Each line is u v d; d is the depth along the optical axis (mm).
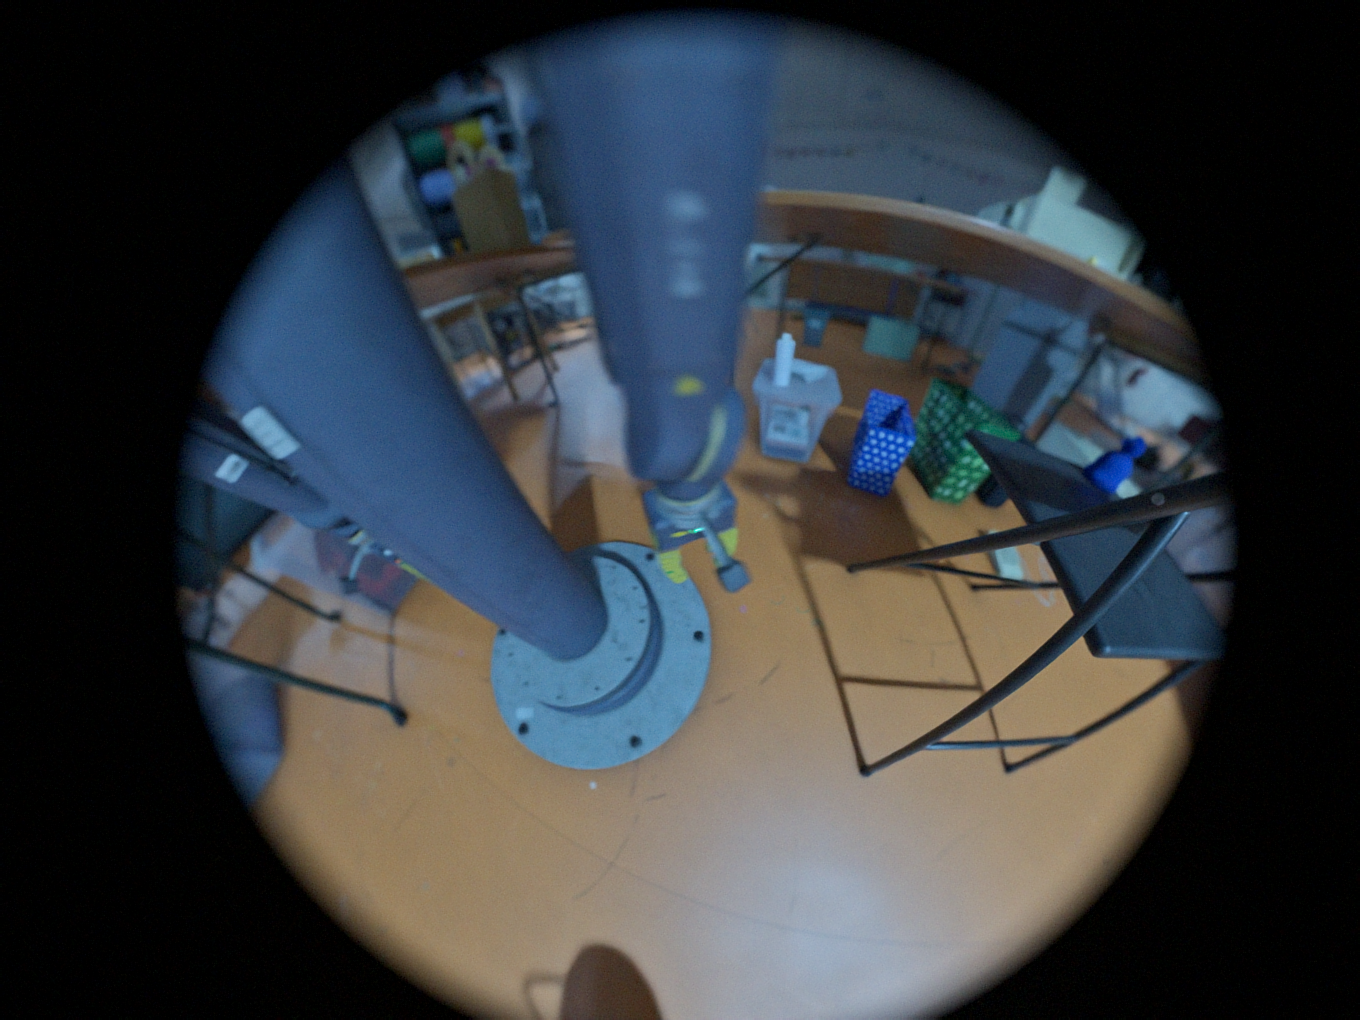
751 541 760
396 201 1523
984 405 688
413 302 112
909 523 776
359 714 423
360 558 261
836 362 1848
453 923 194
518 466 1086
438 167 362
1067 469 252
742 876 301
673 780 415
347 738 376
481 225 392
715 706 502
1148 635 97
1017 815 268
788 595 650
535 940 208
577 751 410
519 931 213
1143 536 82
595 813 371
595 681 413
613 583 533
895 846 298
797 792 388
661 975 189
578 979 173
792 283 3407
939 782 353
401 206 1678
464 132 290
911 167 1681
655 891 287
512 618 287
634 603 504
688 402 136
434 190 373
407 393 120
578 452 1108
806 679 523
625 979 181
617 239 63
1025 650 478
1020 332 854
